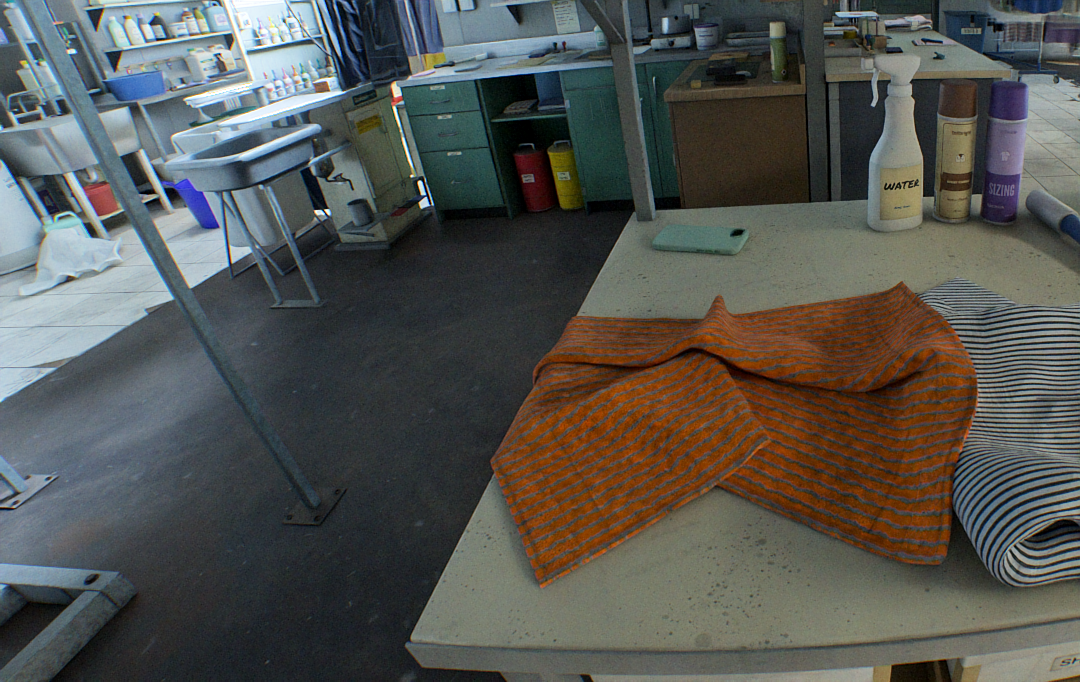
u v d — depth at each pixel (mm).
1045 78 6361
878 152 903
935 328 609
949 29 6866
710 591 396
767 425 554
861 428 546
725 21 3342
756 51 2898
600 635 362
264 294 2491
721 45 3062
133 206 984
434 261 2785
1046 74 6610
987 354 600
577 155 3082
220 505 1377
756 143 2307
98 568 1172
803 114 2266
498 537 434
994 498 393
